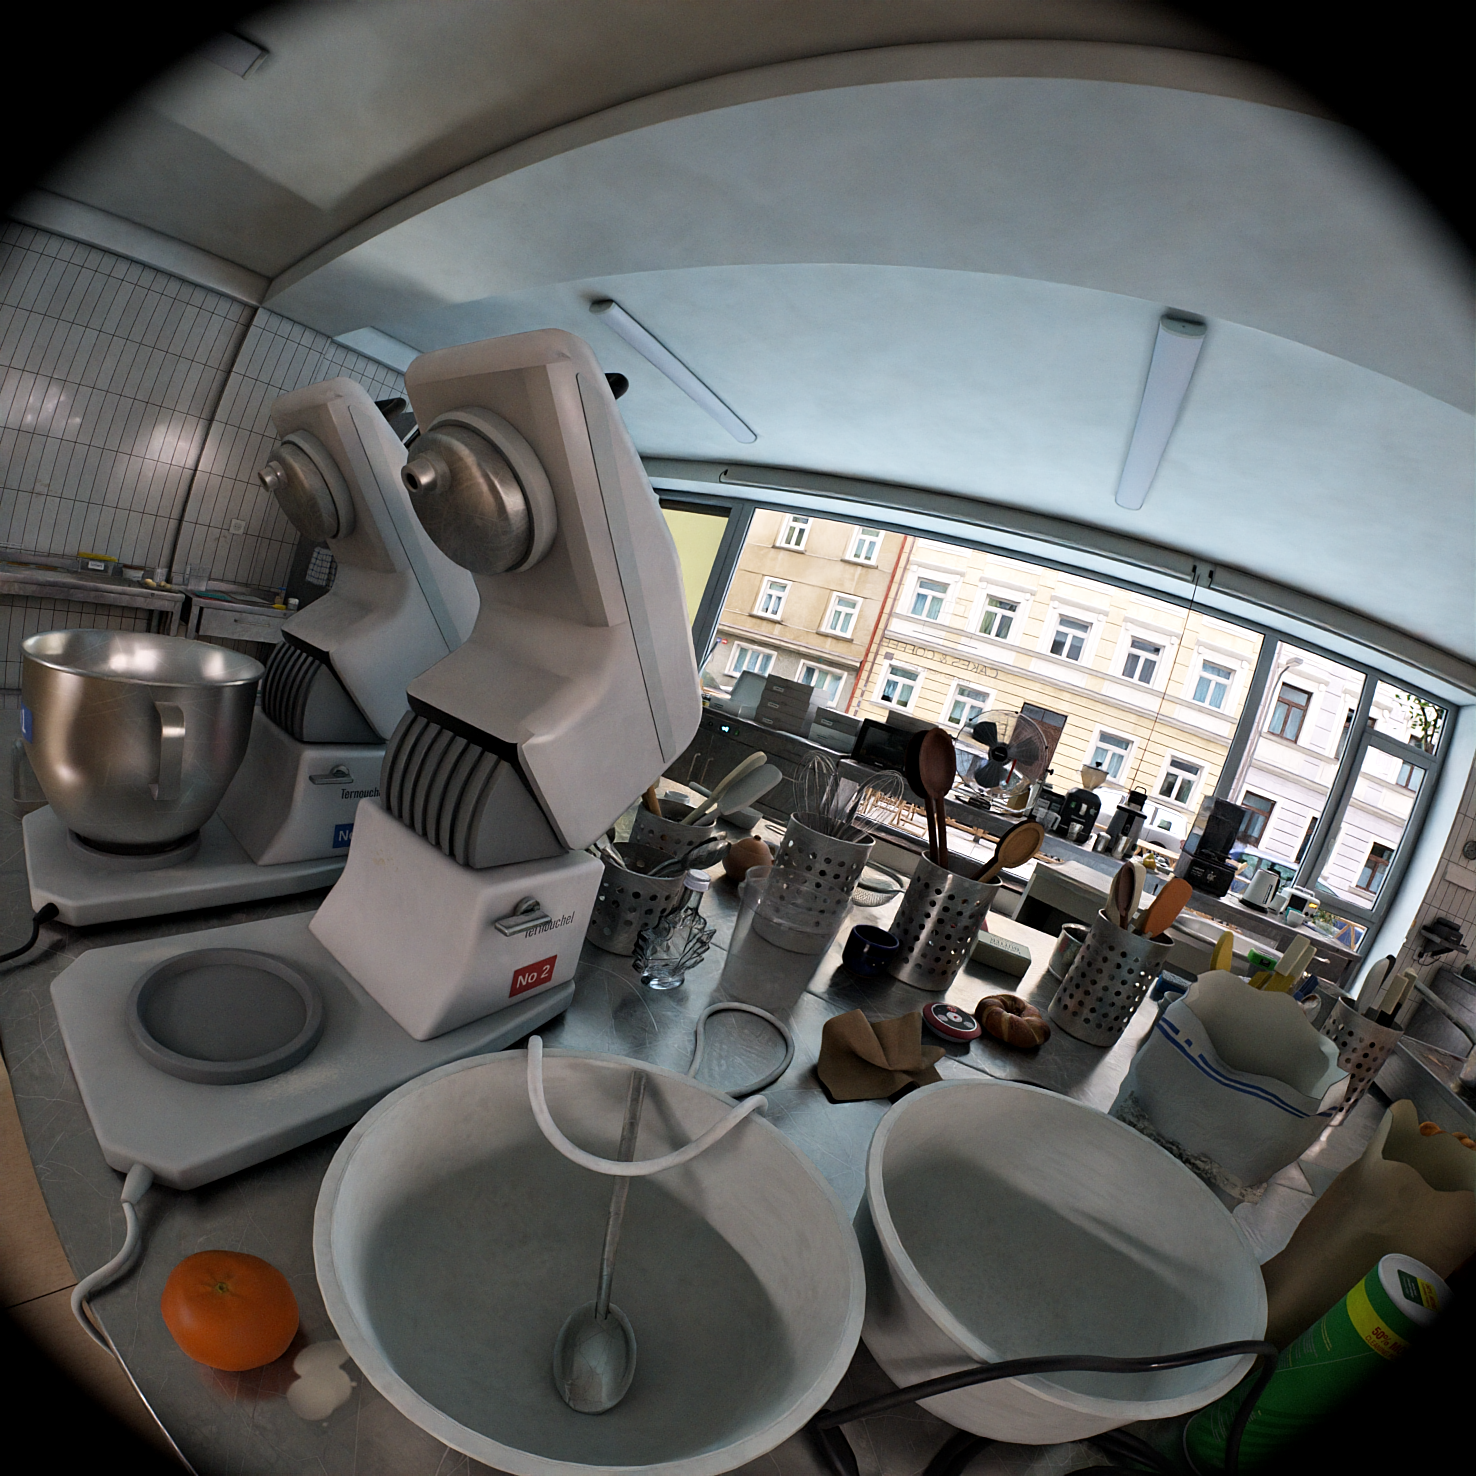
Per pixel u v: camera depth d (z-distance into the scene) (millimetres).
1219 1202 257
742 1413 163
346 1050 342
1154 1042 415
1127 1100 433
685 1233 294
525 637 460
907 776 755
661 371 2778
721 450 3996
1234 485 1956
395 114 1031
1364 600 2188
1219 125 491
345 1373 159
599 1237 290
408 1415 101
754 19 679
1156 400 1618
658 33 749
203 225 1526
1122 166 707
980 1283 300
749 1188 288
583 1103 317
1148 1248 275
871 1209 243
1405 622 2107
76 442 1761
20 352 1306
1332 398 1155
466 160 1287
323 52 713
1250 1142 317
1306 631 2635
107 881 376
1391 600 2015
